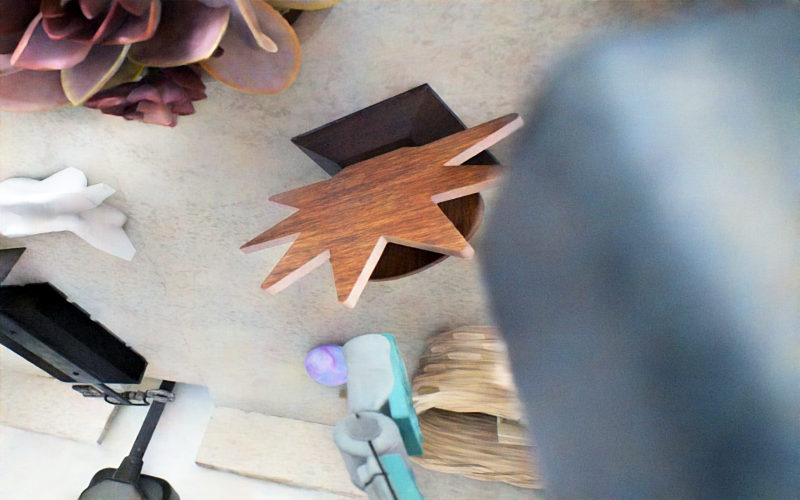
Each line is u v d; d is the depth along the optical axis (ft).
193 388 2.243
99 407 2.054
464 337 1.211
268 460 1.833
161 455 2.040
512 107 0.786
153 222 1.208
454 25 0.713
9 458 2.096
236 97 0.886
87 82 0.491
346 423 0.400
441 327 1.269
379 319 1.303
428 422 1.400
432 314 1.236
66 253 1.400
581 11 0.664
